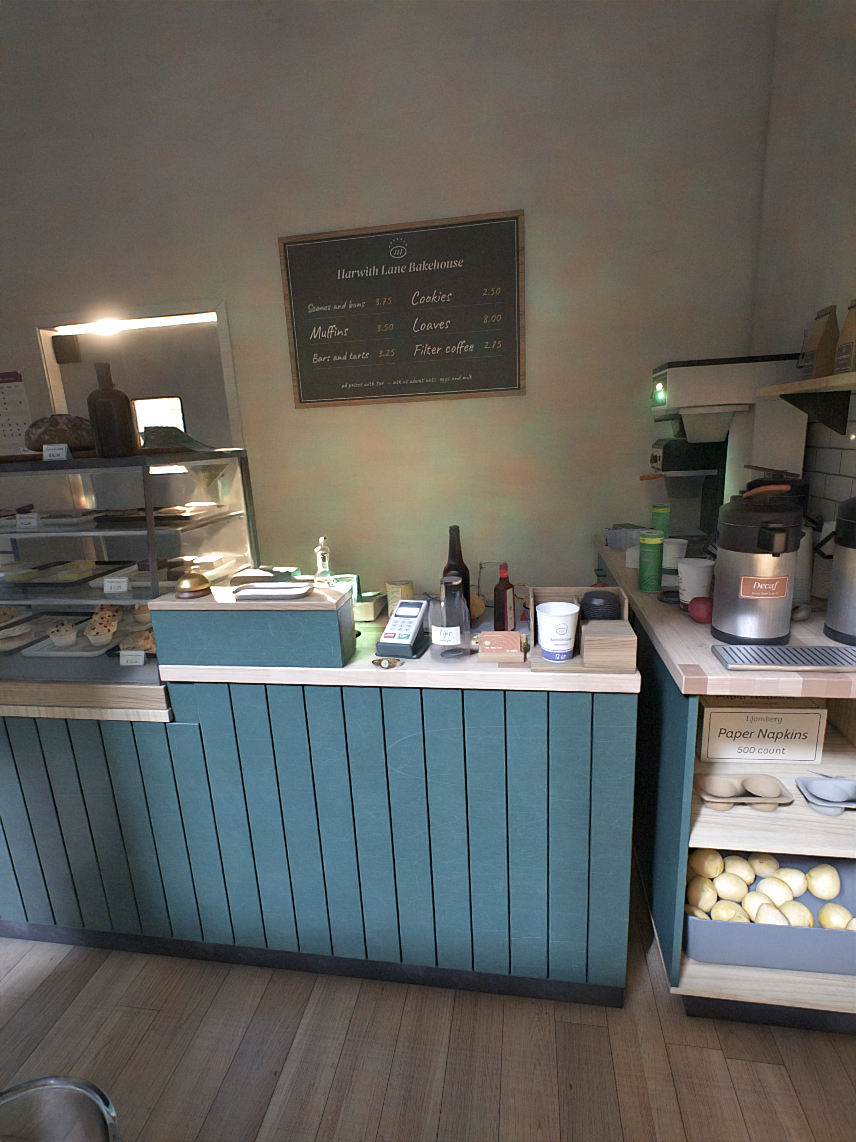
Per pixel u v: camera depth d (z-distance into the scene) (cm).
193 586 130.4
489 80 229.4
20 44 254.7
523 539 272.6
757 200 224.8
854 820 129.0
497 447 264.1
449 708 125.2
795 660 115.3
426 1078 128.9
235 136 249.7
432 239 245.6
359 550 287.4
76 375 295.8
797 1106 120.2
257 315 267.0
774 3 209.3
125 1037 141.3
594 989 142.0
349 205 249.1
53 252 275.3
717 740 152.0
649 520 261.1
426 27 228.5
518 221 238.6
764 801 130.4
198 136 252.1
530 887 133.2
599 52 221.3
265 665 129.2
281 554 294.8
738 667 114.6
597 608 125.2
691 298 236.7
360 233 248.8
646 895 161.5
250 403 277.9
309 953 150.2
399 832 135.3
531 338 250.4
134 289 273.4
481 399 260.0
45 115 260.4
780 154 208.2
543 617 118.5
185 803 143.6
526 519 270.1
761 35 212.2
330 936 147.0
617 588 131.3
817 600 155.8
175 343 283.2
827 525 154.6
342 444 275.5
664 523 224.8
